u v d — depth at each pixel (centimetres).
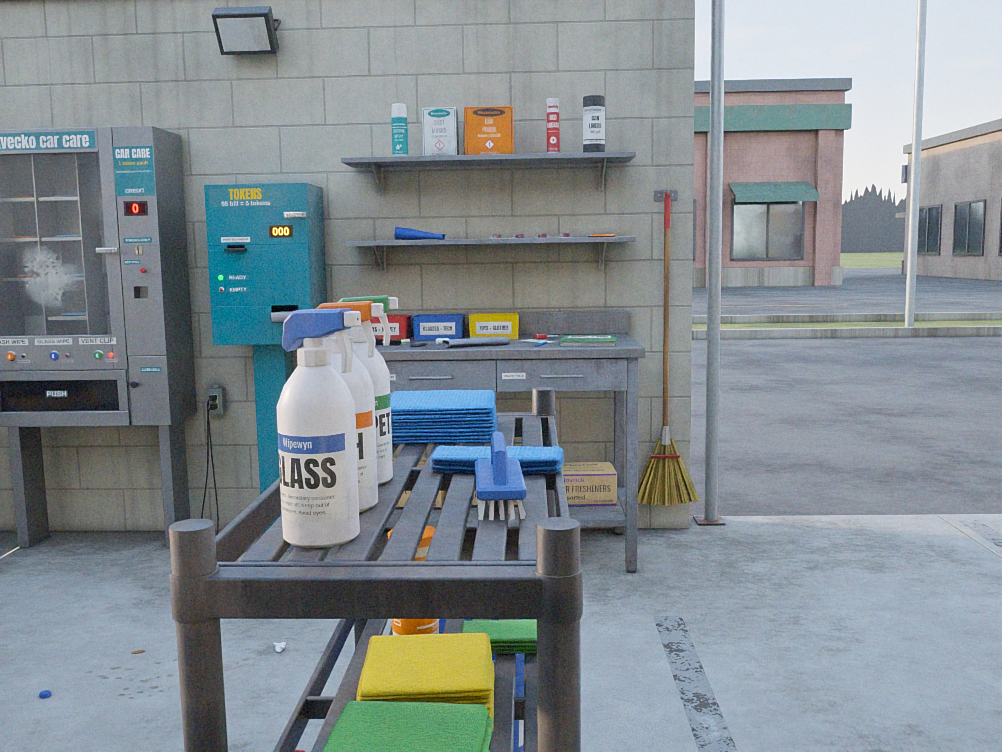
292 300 378.1
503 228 402.2
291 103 398.4
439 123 376.7
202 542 92.4
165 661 289.1
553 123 379.2
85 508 426.5
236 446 419.8
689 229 399.3
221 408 412.4
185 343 404.6
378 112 397.5
